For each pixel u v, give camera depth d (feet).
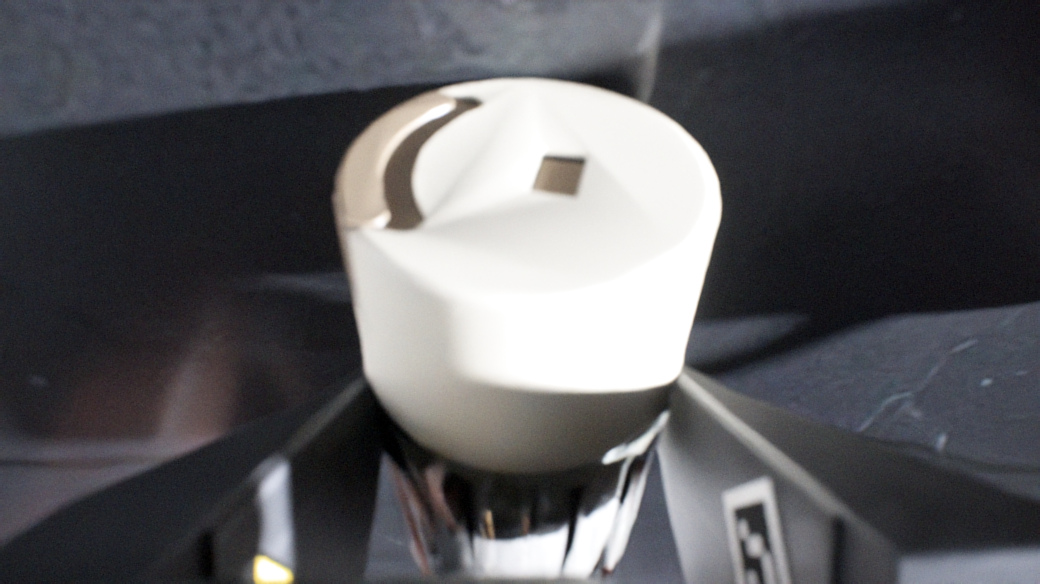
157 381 0.621
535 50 0.384
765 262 0.512
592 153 0.339
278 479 0.264
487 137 0.348
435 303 0.276
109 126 0.419
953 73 0.396
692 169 0.331
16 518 0.836
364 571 0.377
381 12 0.367
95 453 0.718
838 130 0.425
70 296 0.534
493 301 0.267
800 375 0.622
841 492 0.225
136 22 0.370
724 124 0.421
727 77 0.397
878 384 0.633
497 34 0.376
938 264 0.515
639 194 0.315
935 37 0.380
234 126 0.419
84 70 0.391
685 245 0.291
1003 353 0.599
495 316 0.270
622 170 0.329
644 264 0.281
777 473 0.252
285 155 0.436
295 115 0.414
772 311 0.554
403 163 0.338
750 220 0.480
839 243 0.498
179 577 0.200
